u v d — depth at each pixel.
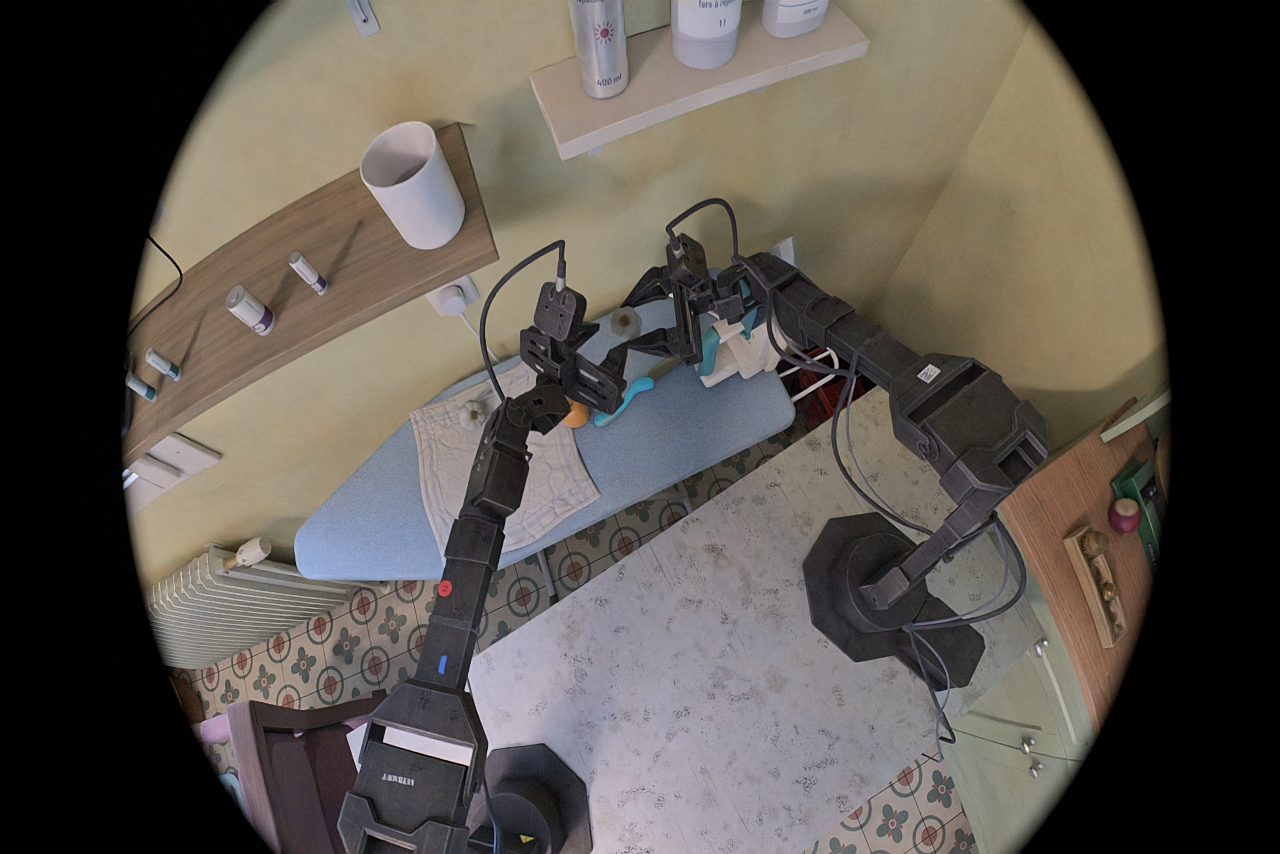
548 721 0.699
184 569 0.959
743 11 0.554
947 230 1.214
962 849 1.275
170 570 1.027
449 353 0.894
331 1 0.376
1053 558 0.736
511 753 0.678
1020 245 1.008
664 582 0.756
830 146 0.866
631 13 0.523
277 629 1.408
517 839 0.565
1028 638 0.691
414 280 0.468
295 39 0.385
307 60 0.409
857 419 0.826
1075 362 0.962
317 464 0.986
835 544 0.752
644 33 0.546
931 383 0.406
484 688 0.718
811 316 0.514
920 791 1.351
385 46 0.438
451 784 0.329
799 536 0.768
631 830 0.645
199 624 1.094
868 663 0.700
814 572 0.740
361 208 0.506
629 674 0.715
